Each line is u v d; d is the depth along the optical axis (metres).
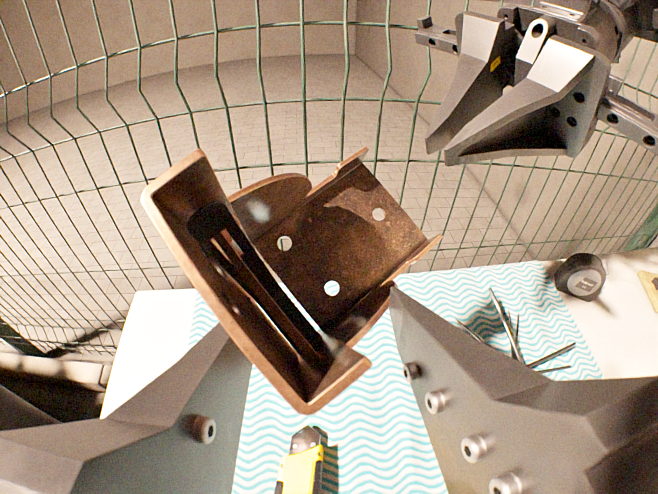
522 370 0.053
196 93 3.596
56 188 1.989
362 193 0.163
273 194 0.115
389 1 0.264
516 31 0.112
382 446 0.236
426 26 0.161
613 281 0.364
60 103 4.920
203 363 0.064
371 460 0.227
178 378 0.058
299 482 0.197
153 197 0.054
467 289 0.362
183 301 0.348
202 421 0.053
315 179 1.891
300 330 0.116
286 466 0.208
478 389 0.051
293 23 0.281
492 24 0.105
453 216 1.648
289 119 2.652
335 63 4.742
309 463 0.210
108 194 1.853
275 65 4.692
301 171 1.962
